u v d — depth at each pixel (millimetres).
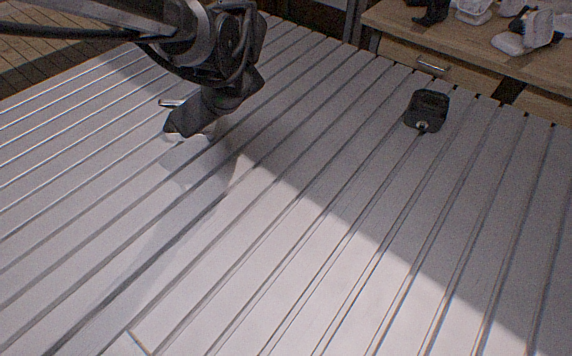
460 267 425
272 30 813
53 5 134
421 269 410
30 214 458
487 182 502
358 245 431
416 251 426
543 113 841
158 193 484
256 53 353
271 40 781
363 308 379
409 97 640
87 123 583
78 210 463
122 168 515
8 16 2543
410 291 392
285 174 525
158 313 374
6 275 401
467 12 911
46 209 468
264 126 583
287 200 477
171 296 386
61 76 677
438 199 481
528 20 765
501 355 348
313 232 443
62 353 346
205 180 515
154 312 374
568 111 801
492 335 361
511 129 581
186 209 466
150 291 390
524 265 415
